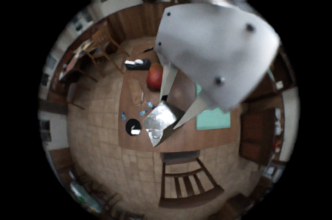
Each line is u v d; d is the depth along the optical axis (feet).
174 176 1.502
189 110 0.320
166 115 0.458
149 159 3.379
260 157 1.508
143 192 2.910
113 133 3.508
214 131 1.300
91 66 4.221
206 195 0.737
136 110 1.320
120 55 4.345
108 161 3.182
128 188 2.893
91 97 3.776
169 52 0.232
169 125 0.441
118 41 4.197
